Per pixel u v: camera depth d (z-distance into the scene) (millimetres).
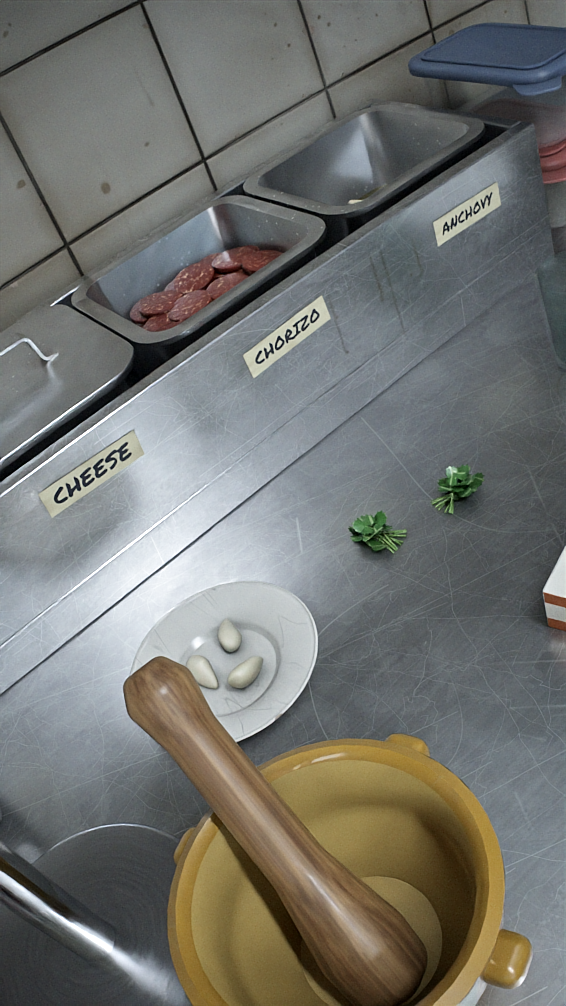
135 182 750
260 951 388
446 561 573
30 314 693
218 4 721
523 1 923
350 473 659
